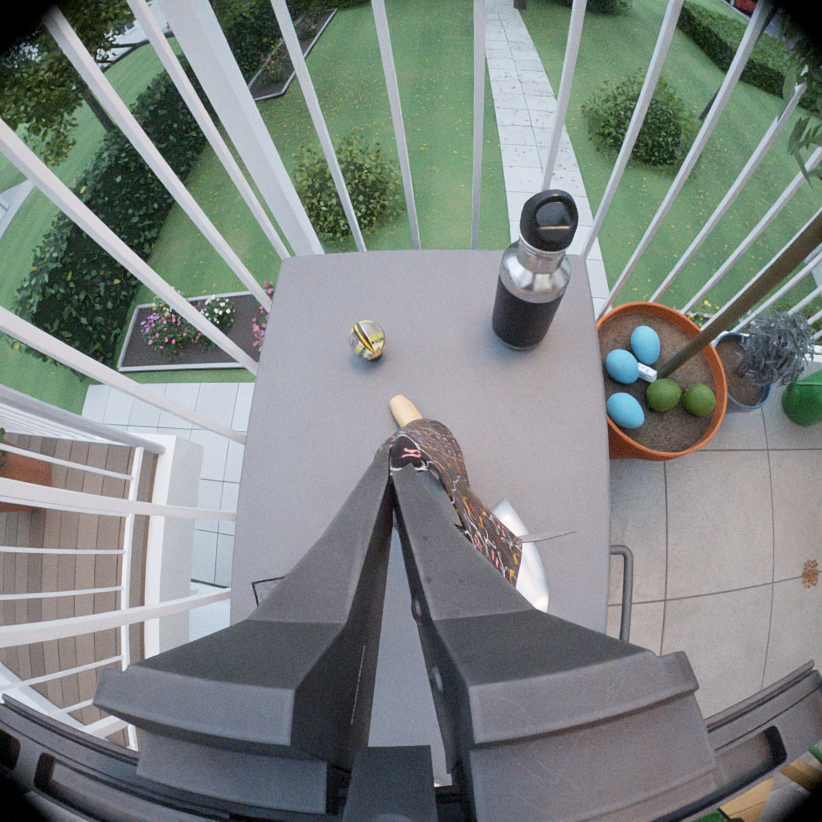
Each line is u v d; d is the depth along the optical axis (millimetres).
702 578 808
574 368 447
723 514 846
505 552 127
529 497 412
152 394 331
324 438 453
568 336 459
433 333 477
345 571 64
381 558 84
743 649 728
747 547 809
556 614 373
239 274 487
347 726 52
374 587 76
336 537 72
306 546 420
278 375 482
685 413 672
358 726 60
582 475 412
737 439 894
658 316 733
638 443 667
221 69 321
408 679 368
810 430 864
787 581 757
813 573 745
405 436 107
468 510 111
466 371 459
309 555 67
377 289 503
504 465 424
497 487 418
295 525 428
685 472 891
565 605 375
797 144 202
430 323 481
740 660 719
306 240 668
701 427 660
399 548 410
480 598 57
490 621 51
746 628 744
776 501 828
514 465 423
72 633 206
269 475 447
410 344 475
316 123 434
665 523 863
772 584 766
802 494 818
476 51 324
